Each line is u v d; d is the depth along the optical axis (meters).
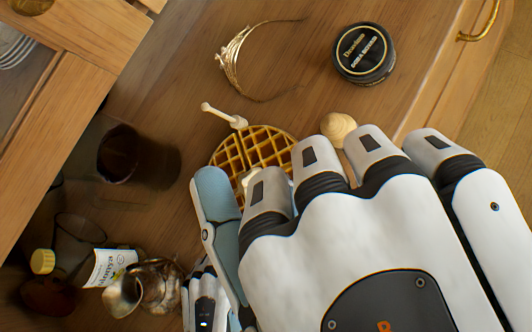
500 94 1.149
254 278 0.098
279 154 0.575
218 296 0.389
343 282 0.089
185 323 0.391
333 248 0.095
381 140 0.133
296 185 0.119
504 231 0.084
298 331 0.084
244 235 0.110
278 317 0.089
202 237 0.139
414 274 0.084
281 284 0.094
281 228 0.108
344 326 0.081
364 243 0.094
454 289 0.078
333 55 0.580
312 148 0.147
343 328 0.081
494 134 1.105
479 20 0.750
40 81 0.286
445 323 0.074
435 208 0.094
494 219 0.087
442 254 0.085
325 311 0.086
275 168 0.157
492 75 1.187
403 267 0.086
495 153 1.079
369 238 0.095
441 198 0.097
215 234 0.136
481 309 0.074
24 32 0.266
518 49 1.180
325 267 0.093
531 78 1.122
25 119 0.281
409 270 0.085
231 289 0.119
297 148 0.158
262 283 0.096
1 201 0.281
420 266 0.085
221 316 0.373
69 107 0.306
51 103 0.293
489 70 1.199
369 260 0.090
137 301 0.482
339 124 0.506
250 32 0.722
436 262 0.084
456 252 0.084
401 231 0.093
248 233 0.110
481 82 1.061
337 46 0.584
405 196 0.098
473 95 1.033
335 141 0.528
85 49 0.302
